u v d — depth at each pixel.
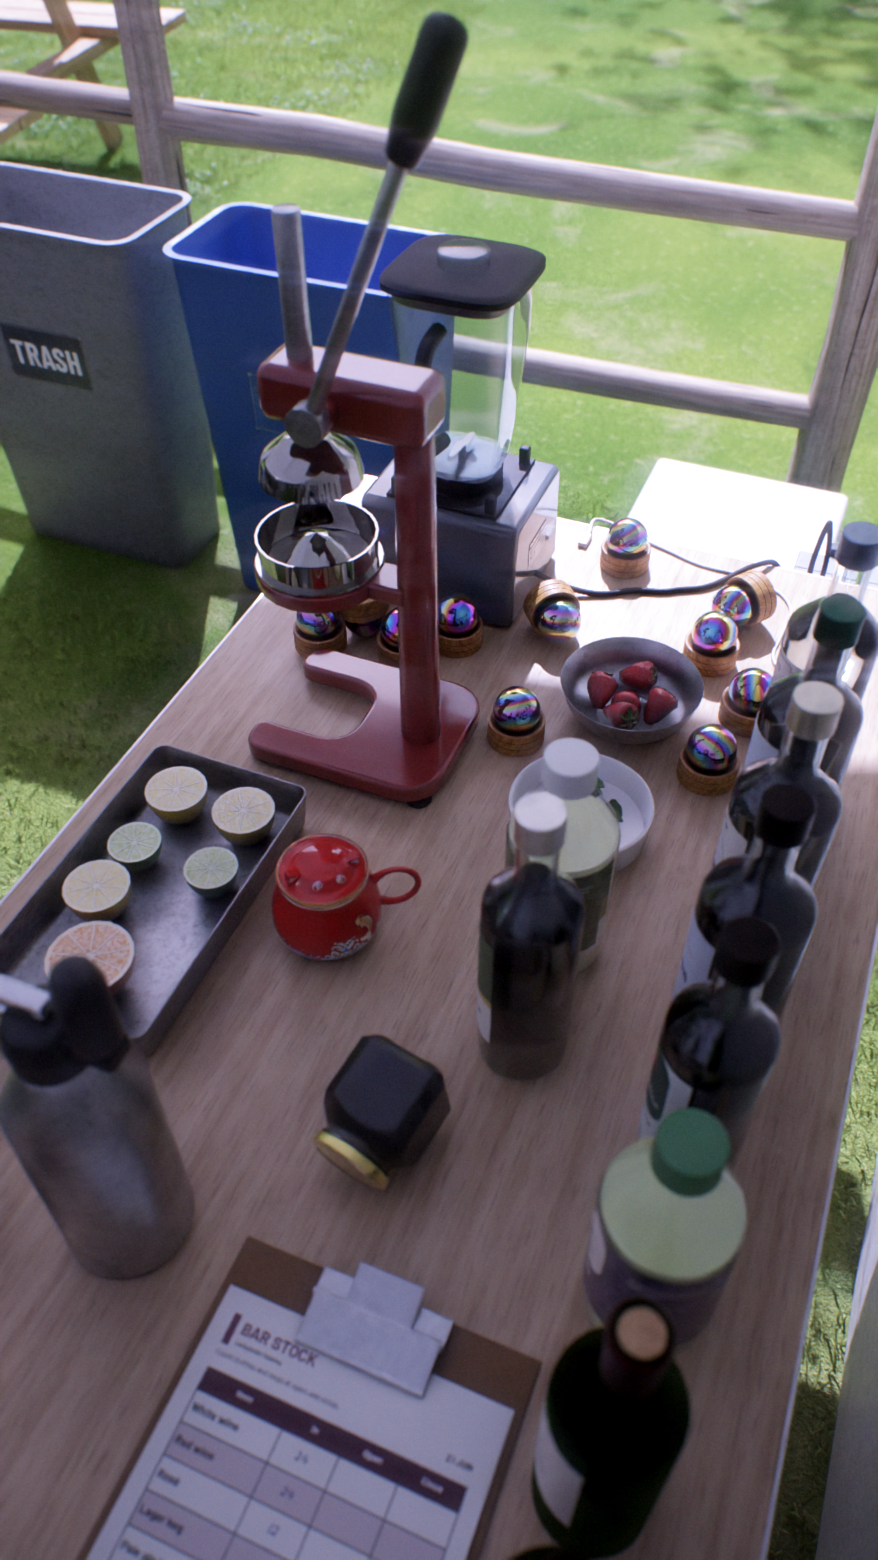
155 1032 0.954
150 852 1.080
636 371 2.651
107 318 2.270
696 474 2.295
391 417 0.920
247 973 1.027
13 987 0.667
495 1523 0.738
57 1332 0.818
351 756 1.175
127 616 2.597
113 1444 0.770
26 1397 0.790
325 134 2.524
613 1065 0.962
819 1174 0.897
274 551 1.099
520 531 1.276
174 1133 0.922
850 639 0.903
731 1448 0.767
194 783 1.130
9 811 2.189
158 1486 0.748
